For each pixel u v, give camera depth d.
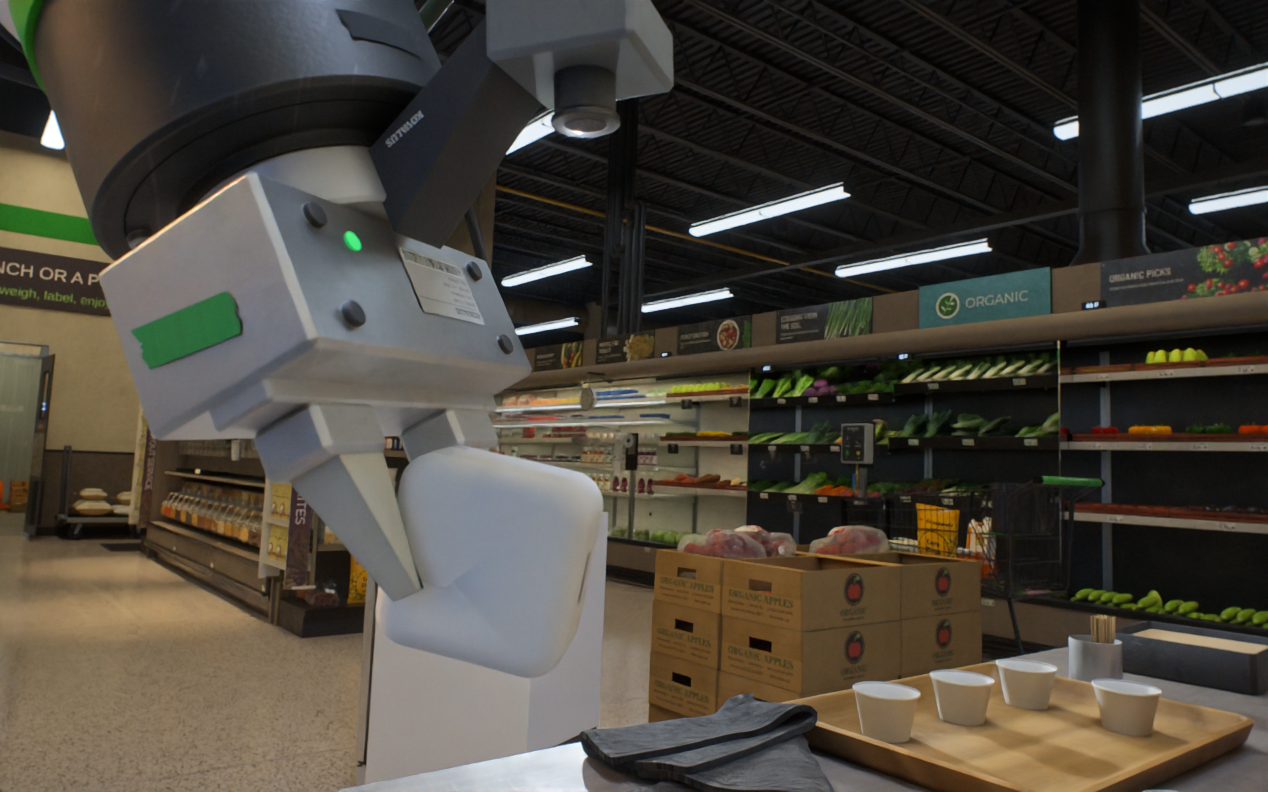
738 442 7.145
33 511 9.160
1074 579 5.023
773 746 0.550
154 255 0.186
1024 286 5.413
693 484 7.457
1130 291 4.933
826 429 6.675
